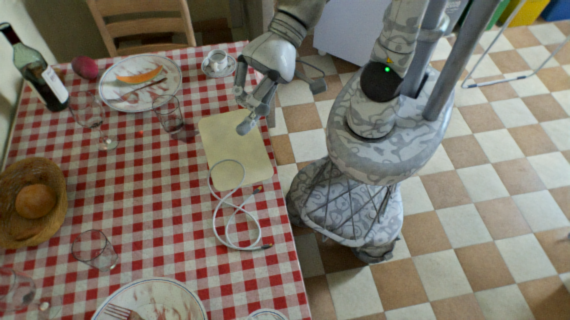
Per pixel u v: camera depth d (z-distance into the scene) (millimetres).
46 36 1472
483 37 2524
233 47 1315
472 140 2049
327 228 1501
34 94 1192
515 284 1623
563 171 1939
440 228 1765
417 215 1802
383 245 1479
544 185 1895
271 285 863
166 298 836
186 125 1123
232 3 2422
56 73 1205
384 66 949
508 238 1738
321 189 1579
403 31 856
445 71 994
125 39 2491
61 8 1661
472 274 1646
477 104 2193
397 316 1551
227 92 1197
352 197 1558
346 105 1176
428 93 1204
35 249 911
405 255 1693
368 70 967
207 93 1195
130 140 1092
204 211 967
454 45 937
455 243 1725
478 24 858
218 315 828
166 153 1067
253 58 569
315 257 1688
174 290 839
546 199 1850
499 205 1832
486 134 2072
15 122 1131
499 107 2180
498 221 1785
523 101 2206
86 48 1888
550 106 2185
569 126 2103
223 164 1043
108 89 1181
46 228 865
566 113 2155
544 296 1595
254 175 1024
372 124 1046
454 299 1588
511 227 1768
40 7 1462
